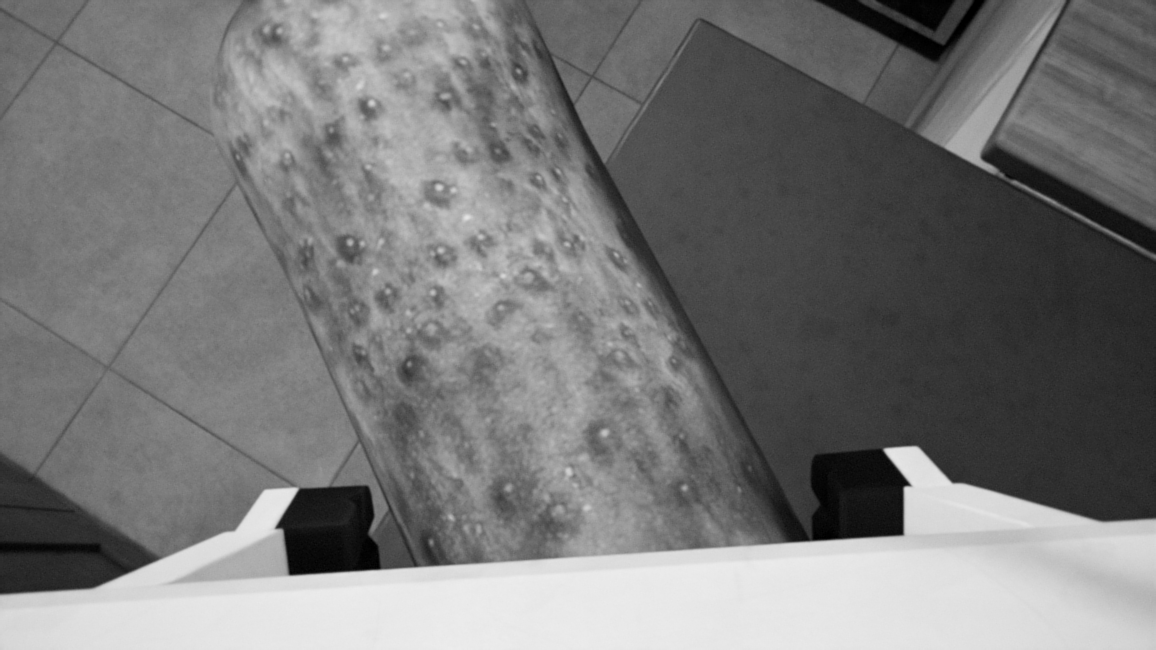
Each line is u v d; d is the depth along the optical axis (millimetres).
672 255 408
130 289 1464
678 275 407
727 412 155
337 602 101
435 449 145
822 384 397
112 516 1403
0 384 1442
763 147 416
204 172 1494
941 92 1071
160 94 1520
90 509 1405
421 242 148
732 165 415
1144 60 408
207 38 1535
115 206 1488
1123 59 408
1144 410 392
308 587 105
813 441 393
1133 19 411
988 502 133
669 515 138
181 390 1434
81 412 1432
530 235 148
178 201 1487
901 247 406
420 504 148
